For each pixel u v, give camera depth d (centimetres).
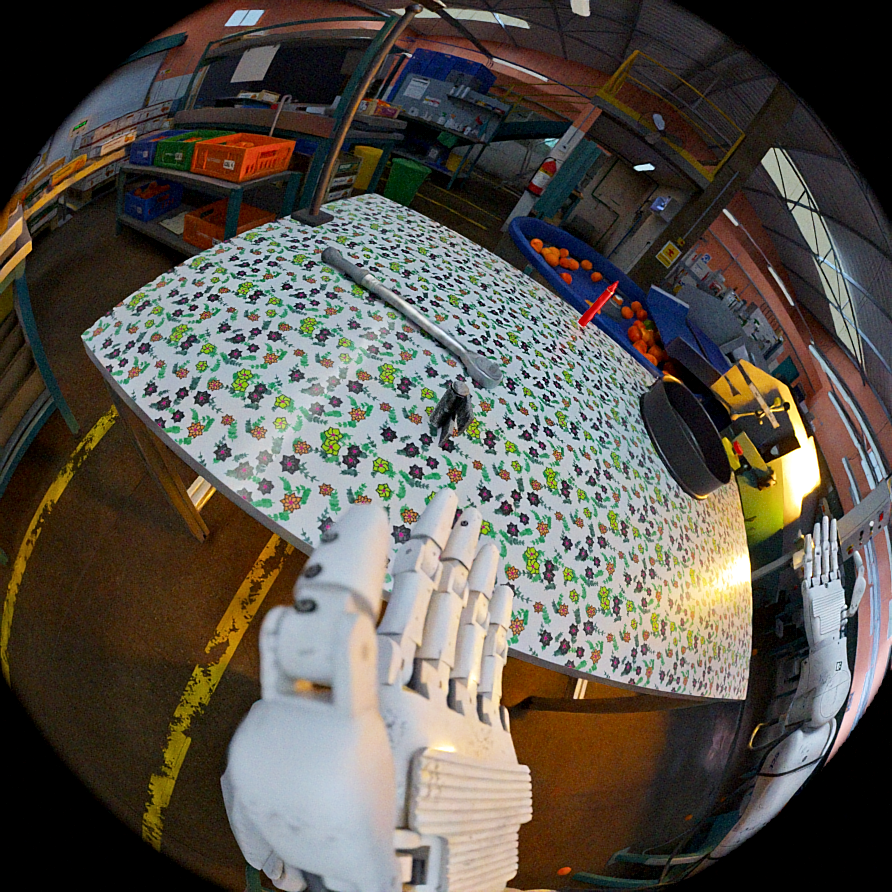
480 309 53.4
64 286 79.2
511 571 30.6
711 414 111.6
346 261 42.7
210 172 83.8
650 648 32.0
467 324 49.2
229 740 51.2
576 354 60.1
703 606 40.4
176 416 24.0
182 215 123.4
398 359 39.1
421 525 13.4
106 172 98.4
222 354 29.2
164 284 29.6
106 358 21.9
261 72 66.9
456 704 9.2
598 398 55.0
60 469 58.7
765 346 212.6
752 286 542.0
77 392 72.8
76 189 81.6
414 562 11.7
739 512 66.1
